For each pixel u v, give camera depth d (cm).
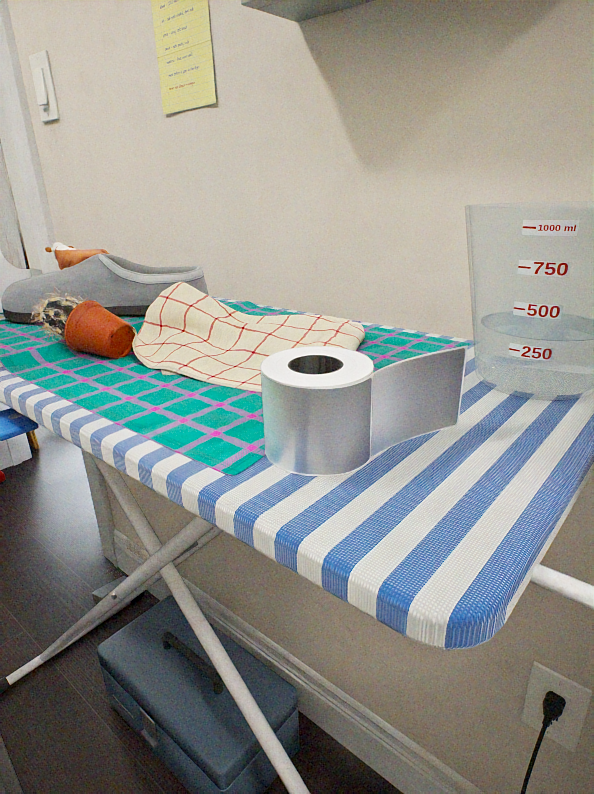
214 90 72.9
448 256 58.6
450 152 54.8
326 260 69.9
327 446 28.9
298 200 69.8
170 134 82.1
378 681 91.6
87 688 116.6
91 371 47.9
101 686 117.0
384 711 93.2
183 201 85.1
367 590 22.0
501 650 71.4
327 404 27.8
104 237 104.2
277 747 74.2
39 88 100.5
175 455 32.6
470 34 50.1
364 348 52.3
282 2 54.6
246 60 68.1
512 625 68.9
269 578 104.2
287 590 101.3
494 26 48.6
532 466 30.3
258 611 111.2
